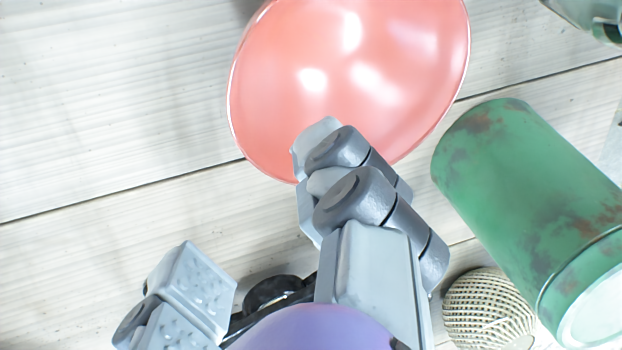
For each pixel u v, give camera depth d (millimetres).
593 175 362
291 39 313
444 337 607
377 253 80
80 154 328
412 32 309
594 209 340
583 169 366
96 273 386
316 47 323
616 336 372
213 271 147
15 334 394
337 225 87
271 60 310
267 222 413
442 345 618
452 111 410
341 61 330
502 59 396
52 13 277
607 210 338
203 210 385
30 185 329
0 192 325
